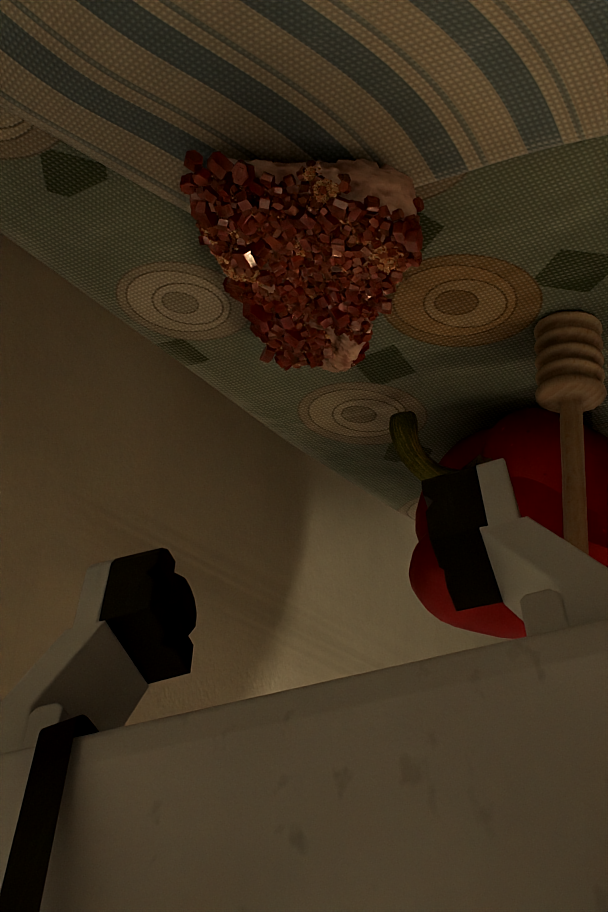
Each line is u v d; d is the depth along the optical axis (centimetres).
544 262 28.7
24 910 11.5
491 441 34.9
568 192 26.1
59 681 16.5
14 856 12.3
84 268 30.7
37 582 36.0
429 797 11.6
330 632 50.9
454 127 24.0
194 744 13.3
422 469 34.7
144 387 42.8
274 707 13.4
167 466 43.0
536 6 21.0
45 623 35.9
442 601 34.2
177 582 18.9
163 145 25.4
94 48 22.7
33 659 35.2
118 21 22.1
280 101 23.9
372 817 11.6
